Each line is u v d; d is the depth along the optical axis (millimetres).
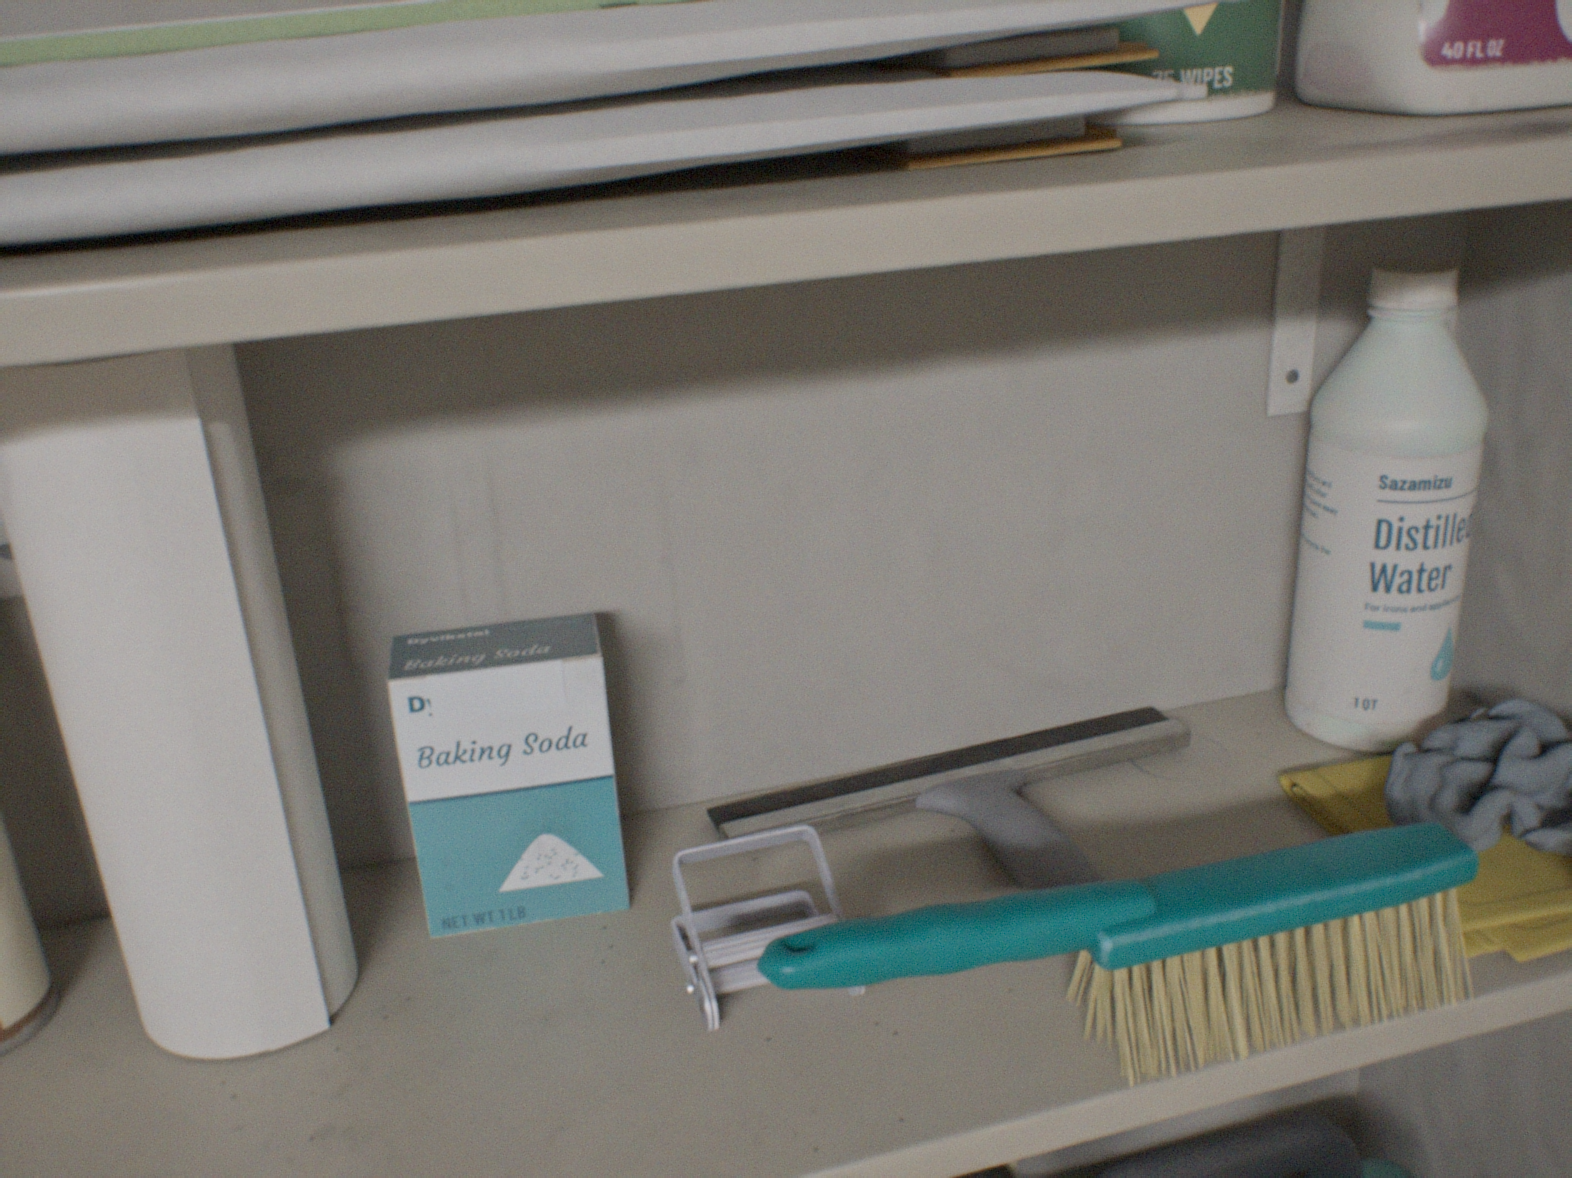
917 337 683
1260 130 529
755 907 639
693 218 400
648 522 678
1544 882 622
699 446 672
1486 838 620
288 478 624
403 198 401
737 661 718
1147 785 730
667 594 694
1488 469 760
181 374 480
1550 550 728
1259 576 790
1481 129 494
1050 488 733
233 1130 538
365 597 652
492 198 461
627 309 639
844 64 531
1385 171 448
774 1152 514
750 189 450
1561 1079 779
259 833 544
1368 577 712
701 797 740
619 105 425
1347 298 742
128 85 359
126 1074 569
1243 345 735
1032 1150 530
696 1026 579
